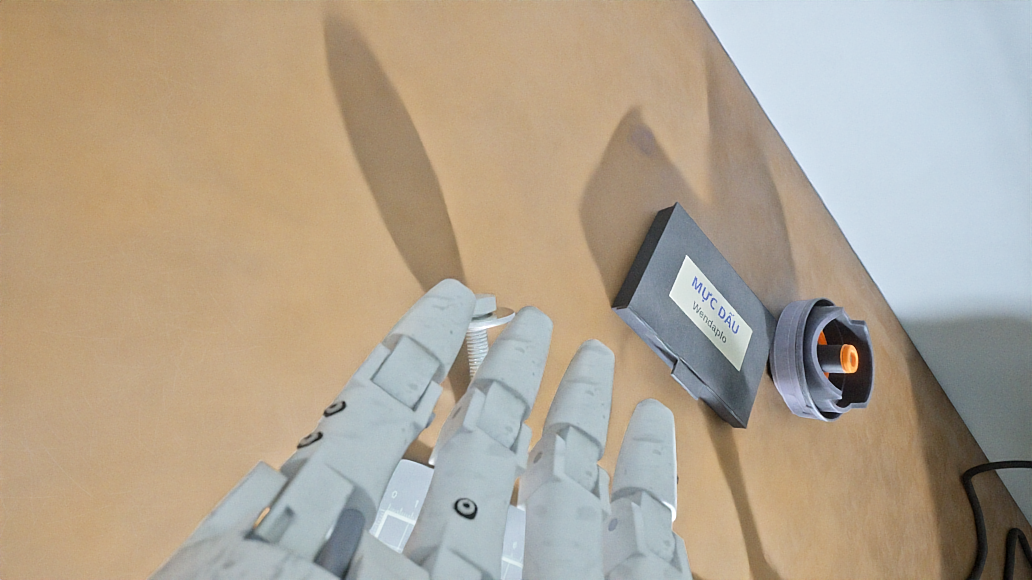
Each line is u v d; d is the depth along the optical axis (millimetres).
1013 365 442
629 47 308
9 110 148
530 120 256
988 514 510
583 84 281
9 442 138
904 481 421
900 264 427
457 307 106
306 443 67
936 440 468
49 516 140
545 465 99
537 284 244
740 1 345
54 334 146
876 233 418
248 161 181
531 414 231
